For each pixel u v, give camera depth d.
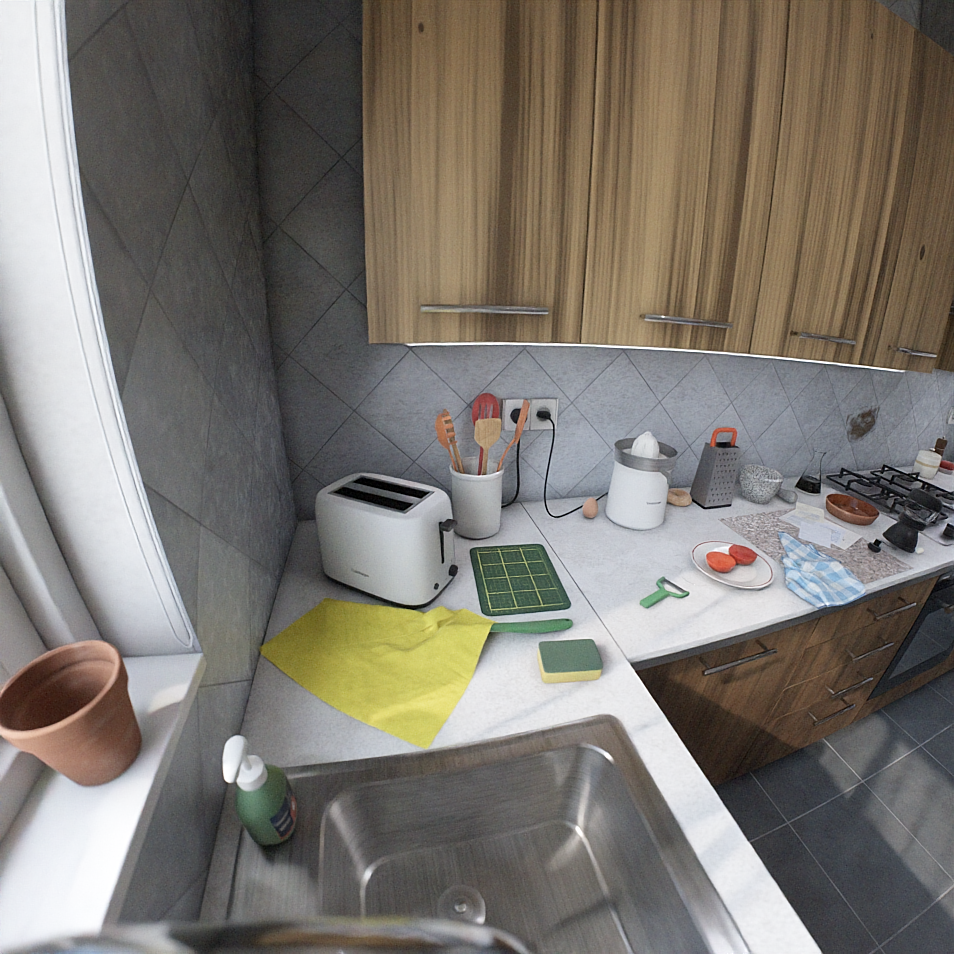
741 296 0.763
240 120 0.622
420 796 0.510
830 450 1.475
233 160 0.607
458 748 0.533
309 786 0.470
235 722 0.525
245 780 0.370
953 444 1.717
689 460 1.318
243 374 0.705
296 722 0.557
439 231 0.607
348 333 0.943
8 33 0.197
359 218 0.846
